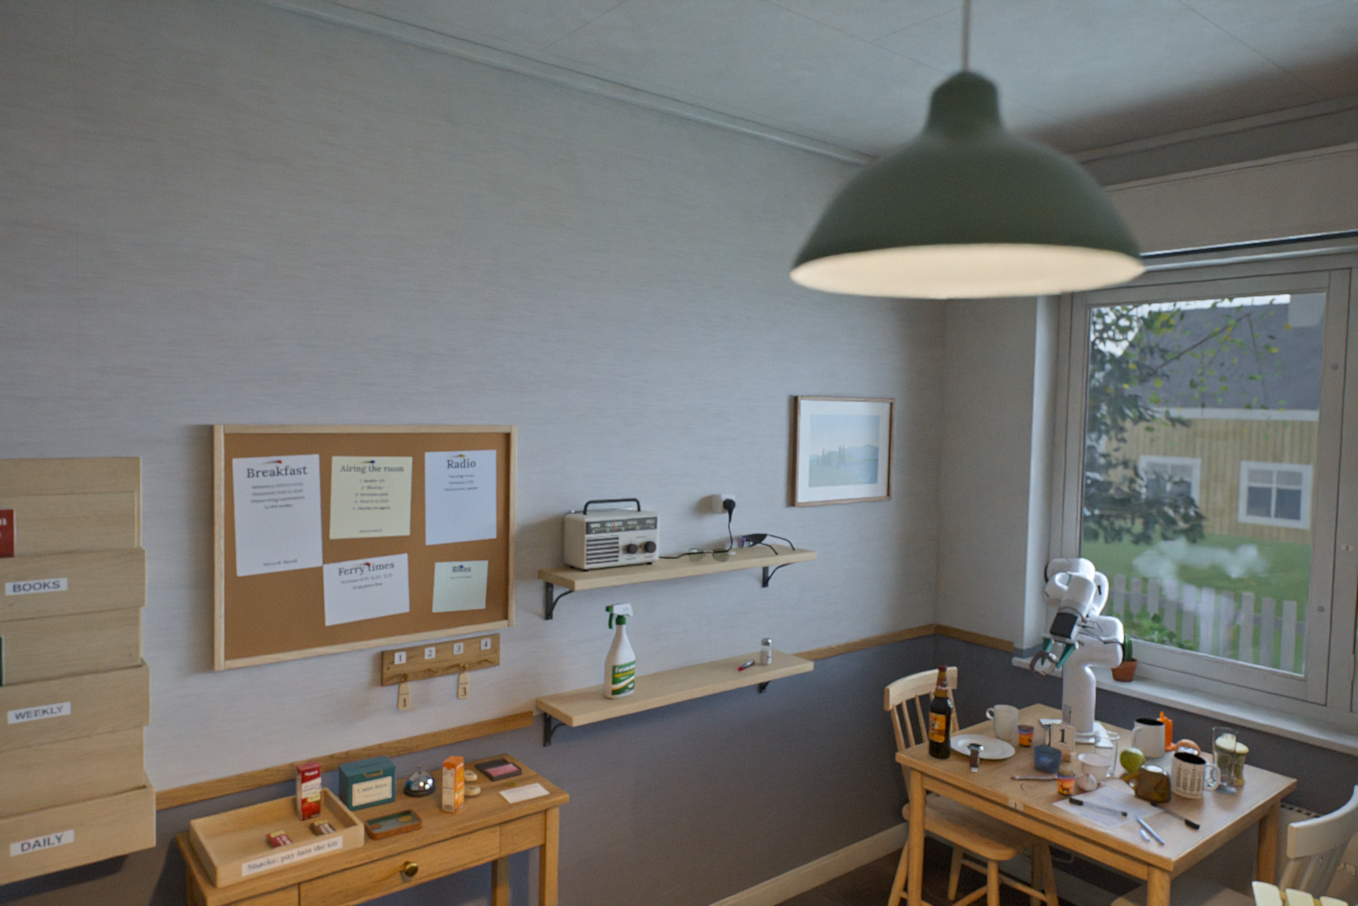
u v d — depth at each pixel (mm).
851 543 3402
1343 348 2758
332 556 2206
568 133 2564
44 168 1825
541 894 2266
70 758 1801
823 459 3268
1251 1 2012
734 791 3094
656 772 2879
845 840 3467
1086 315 3393
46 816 1741
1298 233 2609
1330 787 2666
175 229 1974
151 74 1931
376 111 2229
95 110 1873
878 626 3524
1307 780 2712
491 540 2467
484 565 2456
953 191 696
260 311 2088
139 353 1944
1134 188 2976
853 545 3409
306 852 1897
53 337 1849
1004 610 3497
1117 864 2252
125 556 1884
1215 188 2789
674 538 2876
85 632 1847
